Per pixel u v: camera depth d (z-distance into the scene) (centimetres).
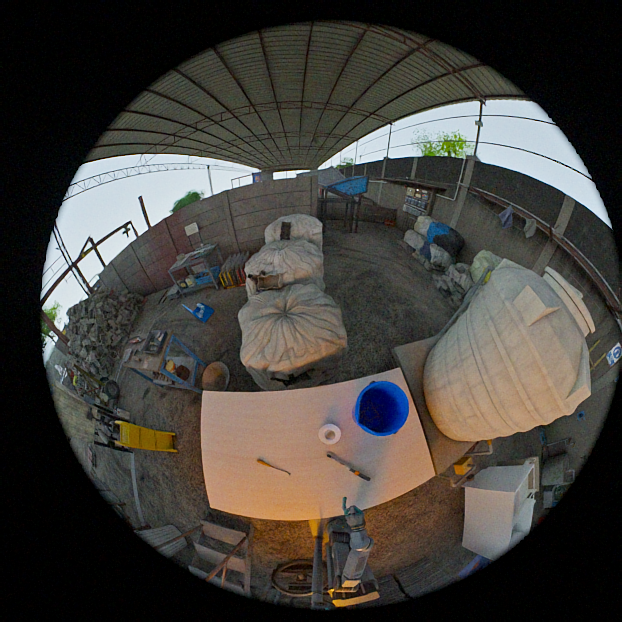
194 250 232.8
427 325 225.1
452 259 338.4
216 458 44.2
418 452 56.8
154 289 237.3
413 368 113.6
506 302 37.1
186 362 126.8
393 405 69.3
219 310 219.4
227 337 186.8
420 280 316.8
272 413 73.3
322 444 63.9
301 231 207.9
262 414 71.8
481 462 64.4
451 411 64.5
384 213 614.8
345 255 360.3
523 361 24.7
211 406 66.9
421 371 111.5
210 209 185.6
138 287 199.9
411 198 460.3
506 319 37.0
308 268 165.0
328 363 124.9
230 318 210.1
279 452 57.6
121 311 119.4
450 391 67.9
